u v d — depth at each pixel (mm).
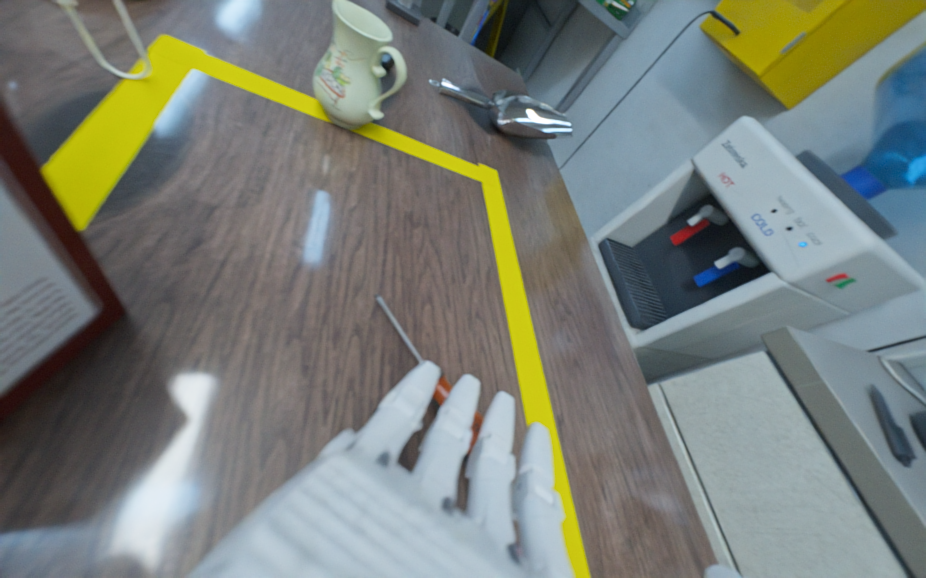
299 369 194
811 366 349
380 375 216
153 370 162
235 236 217
